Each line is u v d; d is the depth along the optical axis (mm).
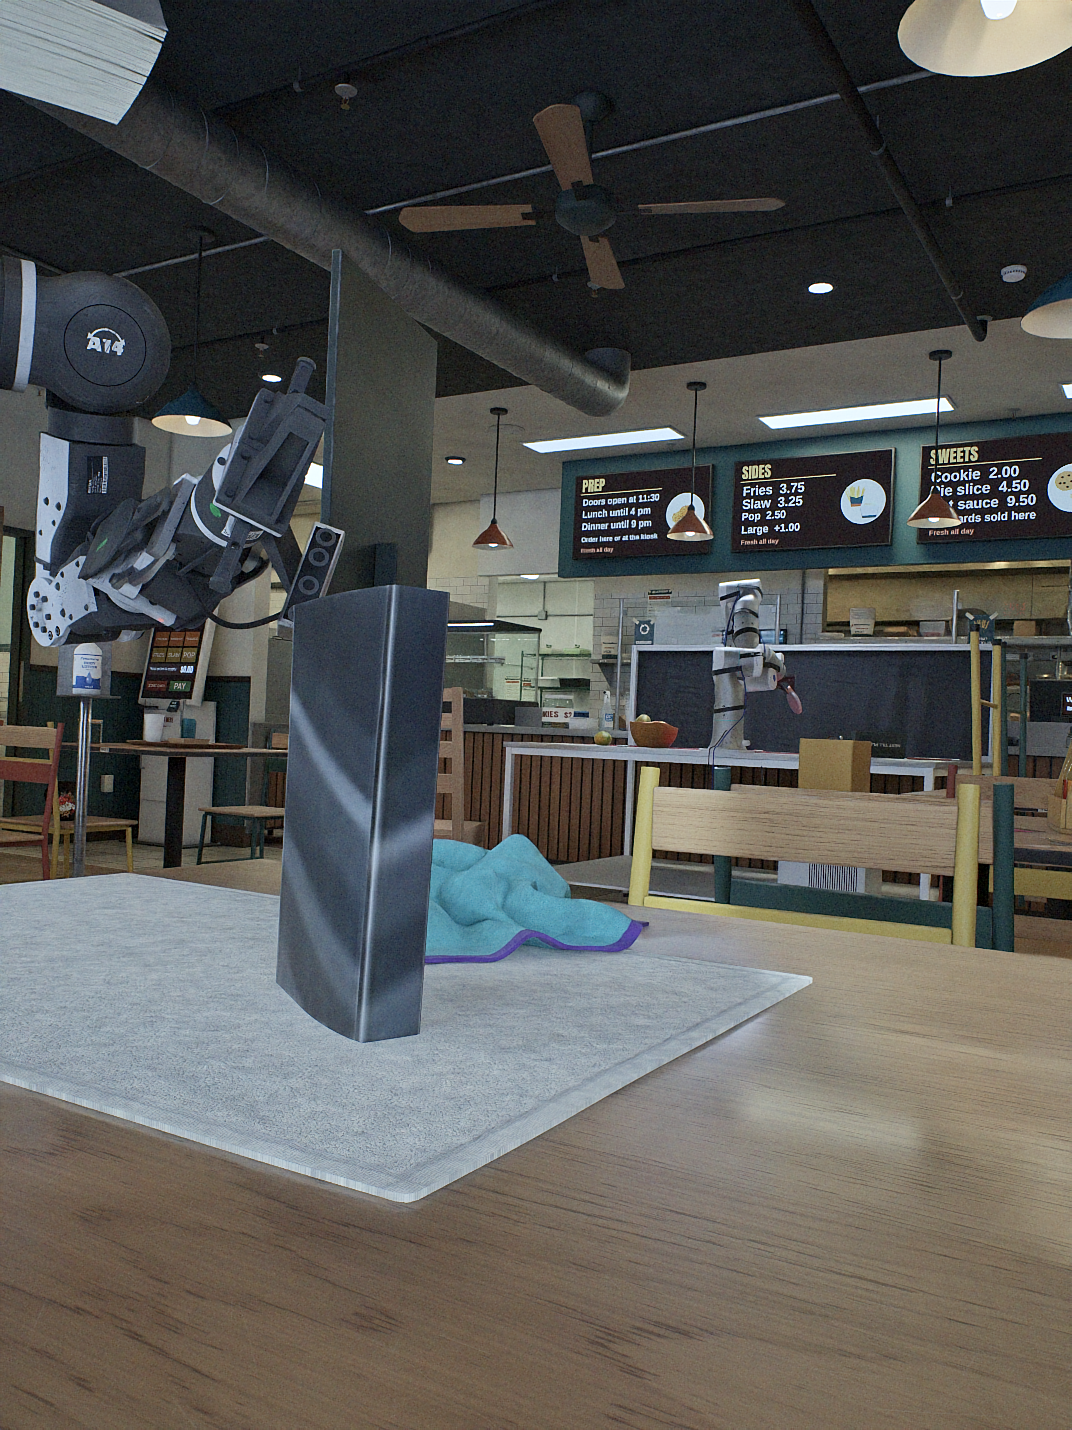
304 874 492
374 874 436
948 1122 379
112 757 8009
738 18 3360
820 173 4249
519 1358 225
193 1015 465
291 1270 257
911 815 1142
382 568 1533
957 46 2132
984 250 4842
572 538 8840
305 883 490
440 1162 319
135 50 391
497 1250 271
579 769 6724
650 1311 246
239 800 7916
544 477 9479
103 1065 394
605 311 5720
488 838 7043
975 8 2092
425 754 448
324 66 3695
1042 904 5431
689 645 6119
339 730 464
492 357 5368
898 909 1331
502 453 8724
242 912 721
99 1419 200
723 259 5044
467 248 5042
